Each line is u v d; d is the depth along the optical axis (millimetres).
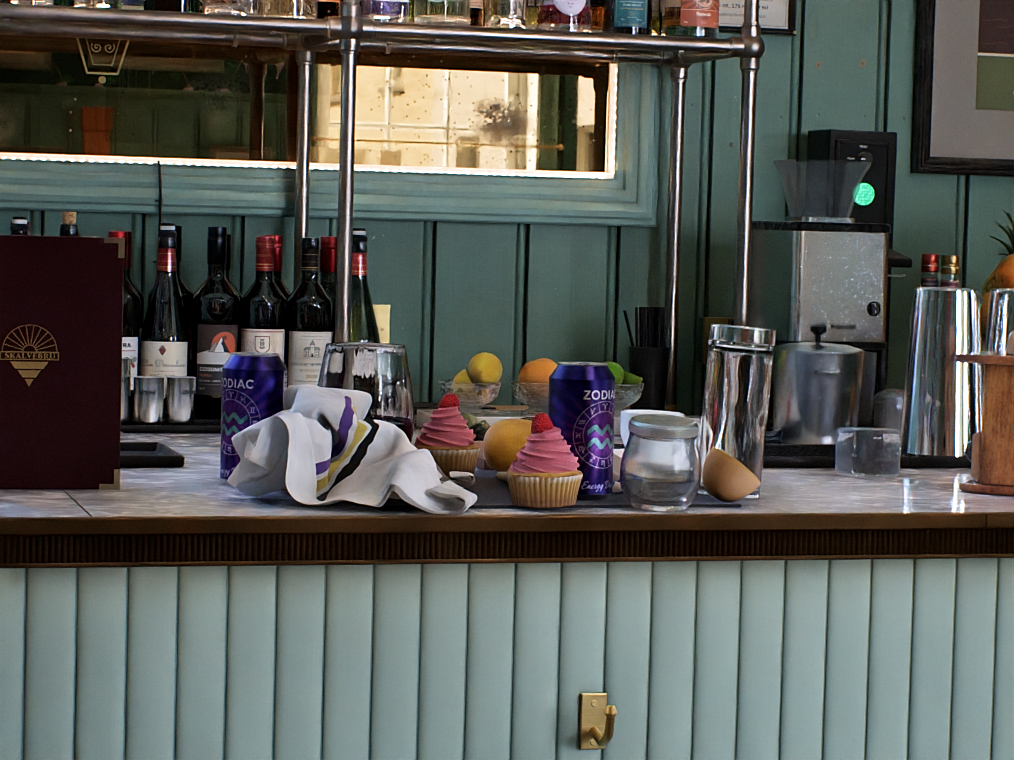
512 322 4706
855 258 4413
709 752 2321
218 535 2120
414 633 2240
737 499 2323
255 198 4524
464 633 2254
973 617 2385
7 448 2293
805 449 2804
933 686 2378
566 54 4623
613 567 2287
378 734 2236
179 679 2187
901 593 2364
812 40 4834
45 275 2292
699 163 4794
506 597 2260
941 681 2380
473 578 2252
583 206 4692
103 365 2309
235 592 2194
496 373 4255
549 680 2276
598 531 2212
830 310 4406
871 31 4866
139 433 4084
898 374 4923
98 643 2163
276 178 4545
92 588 2159
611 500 2315
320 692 2222
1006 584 2393
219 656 2194
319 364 4299
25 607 2150
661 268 4779
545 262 4716
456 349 4680
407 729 2243
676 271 4705
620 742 2297
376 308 4629
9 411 2292
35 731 2154
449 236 4663
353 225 4613
